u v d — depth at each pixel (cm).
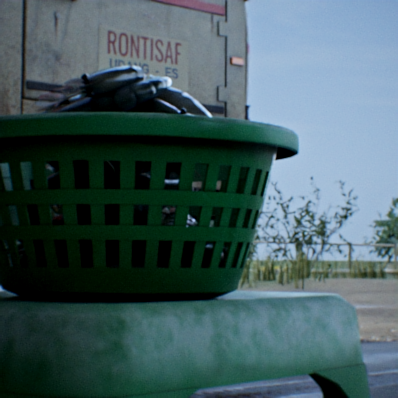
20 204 65.1
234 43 482.9
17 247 68.7
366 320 423.1
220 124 63.2
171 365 58.7
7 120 63.0
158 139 63.2
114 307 57.1
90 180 63.3
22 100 406.9
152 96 68.5
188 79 463.6
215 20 475.5
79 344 55.5
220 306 63.4
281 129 67.1
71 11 423.2
